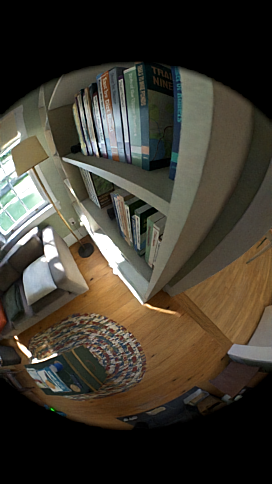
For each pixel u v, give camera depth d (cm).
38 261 87.0
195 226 11.8
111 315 109.9
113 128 12.1
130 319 106.9
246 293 101.9
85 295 122.7
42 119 29.2
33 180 74.4
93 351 85.0
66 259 98.5
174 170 11.3
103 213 56.6
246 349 41.4
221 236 33.6
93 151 22.2
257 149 7.5
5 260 72.2
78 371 44.6
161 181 12.3
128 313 110.7
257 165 10.6
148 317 107.0
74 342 89.5
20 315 65.8
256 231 19.3
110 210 48.0
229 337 76.0
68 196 113.7
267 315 60.2
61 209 118.5
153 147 11.3
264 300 85.5
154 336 94.8
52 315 106.4
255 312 81.8
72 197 116.3
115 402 36.7
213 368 55.5
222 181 8.1
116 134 12.8
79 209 111.1
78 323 103.3
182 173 5.7
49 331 93.1
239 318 86.2
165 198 10.3
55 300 81.5
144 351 85.6
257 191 14.5
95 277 134.9
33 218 95.6
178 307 109.9
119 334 97.5
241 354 41.4
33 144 32.6
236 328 79.8
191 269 61.3
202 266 48.8
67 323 102.2
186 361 71.8
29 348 69.3
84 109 10.9
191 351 78.4
